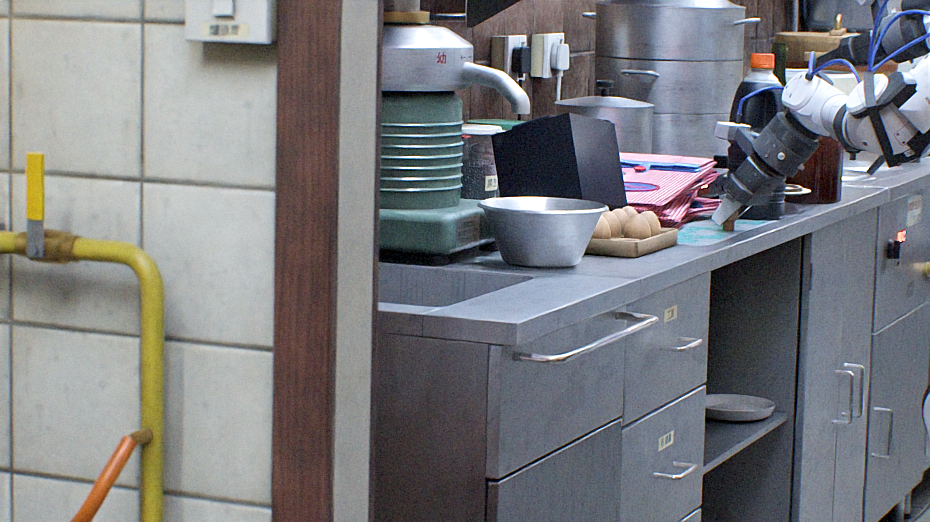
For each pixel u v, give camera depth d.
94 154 2.159
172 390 2.154
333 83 2.034
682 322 3.430
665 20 4.372
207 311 2.128
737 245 3.601
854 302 4.456
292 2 2.040
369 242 2.127
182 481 2.161
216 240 2.115
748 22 4.415
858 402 4.554
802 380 4.149
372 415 2.162
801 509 4.192
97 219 2.166
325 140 2.042
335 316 2.075
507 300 2.932
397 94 3.284
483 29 4.160
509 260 3.271
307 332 2.072
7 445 2.241
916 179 4.810
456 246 3.263
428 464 2.824
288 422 2.091
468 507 2.808
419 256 3.346
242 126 2.090
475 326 2.776
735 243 3.597
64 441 2.212
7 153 2.202
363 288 2.122
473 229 3.316
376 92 2.119
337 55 2.036
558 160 3.553
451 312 2.821
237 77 2.086
